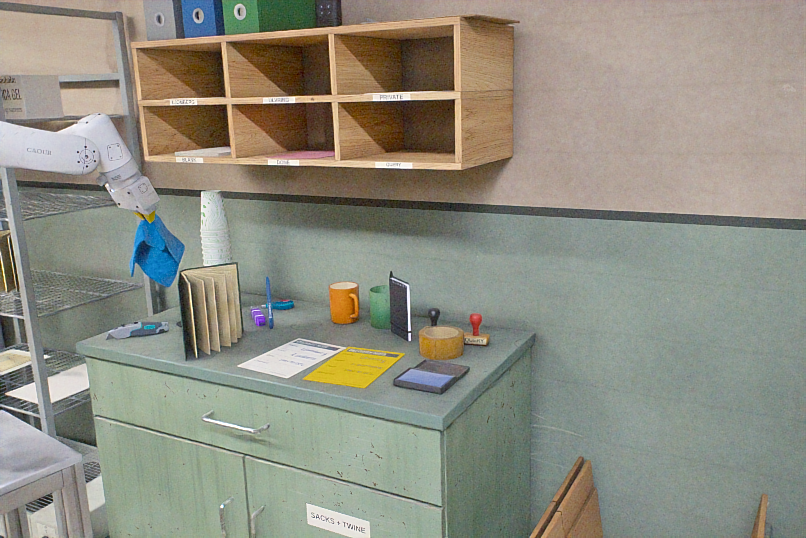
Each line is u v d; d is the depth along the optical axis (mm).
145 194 1544
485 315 1853
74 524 1424
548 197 1704
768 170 1474
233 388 1612
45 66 2435
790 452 1575
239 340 1802
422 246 1897
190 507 1774
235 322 1766
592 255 1685
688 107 1518
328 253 2049
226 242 2034
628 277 1656
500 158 1651
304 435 1541
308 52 1932
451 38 1732
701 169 1532
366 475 1483
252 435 1616
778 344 1538
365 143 1689
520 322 1811
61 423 2849
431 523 1430
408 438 1410
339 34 1561
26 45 2455
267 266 2168
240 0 1659
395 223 1921
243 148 1766
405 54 1798
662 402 1684
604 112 1601
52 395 2263
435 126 1803
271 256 2152
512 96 1682
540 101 1663
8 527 1640
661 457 1715
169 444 1759
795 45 1405
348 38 1591
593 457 1798
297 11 1773
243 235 2186
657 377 1676
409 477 1431
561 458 1841
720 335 1589
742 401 1598
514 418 1741
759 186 1488
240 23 1673
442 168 1487
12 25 2466
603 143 1617
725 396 1613
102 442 1885
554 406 1818
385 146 1771
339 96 1567
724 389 1611
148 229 1610
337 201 1994
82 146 1391
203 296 1668
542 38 1630
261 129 1818
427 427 1369
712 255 1560
